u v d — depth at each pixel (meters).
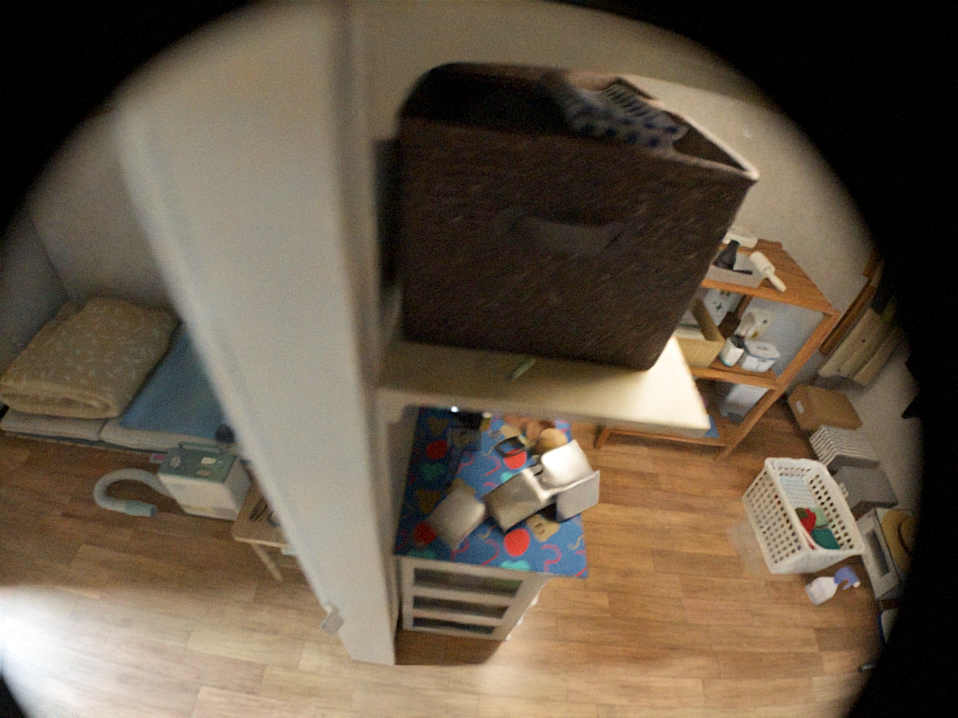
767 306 1.999
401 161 0.391
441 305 0.511
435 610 1.330
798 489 1.806
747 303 1.933
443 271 0.475
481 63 0.740
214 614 1.512
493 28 0.270
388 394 0.511
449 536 0.869
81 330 1.971
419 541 0.892
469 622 1.377
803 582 1.693
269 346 0.383
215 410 1.978
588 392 0.521
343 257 0.310
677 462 2.078
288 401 0.439
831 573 1.720
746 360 1.690
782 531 1.662
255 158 0.256
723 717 1.361
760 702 1.389
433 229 0.437
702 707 1.385
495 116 0.403
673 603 1.627
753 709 1.374
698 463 2.081
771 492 1.739
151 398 2.000
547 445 0.997
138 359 2.030
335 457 0.509
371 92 0.313
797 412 2.123
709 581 1.689
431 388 0.511
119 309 2.111
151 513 1.737
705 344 1.612
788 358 2.219
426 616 1.373
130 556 1.622
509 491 0.901
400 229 0.448
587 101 0.356
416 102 0.426
